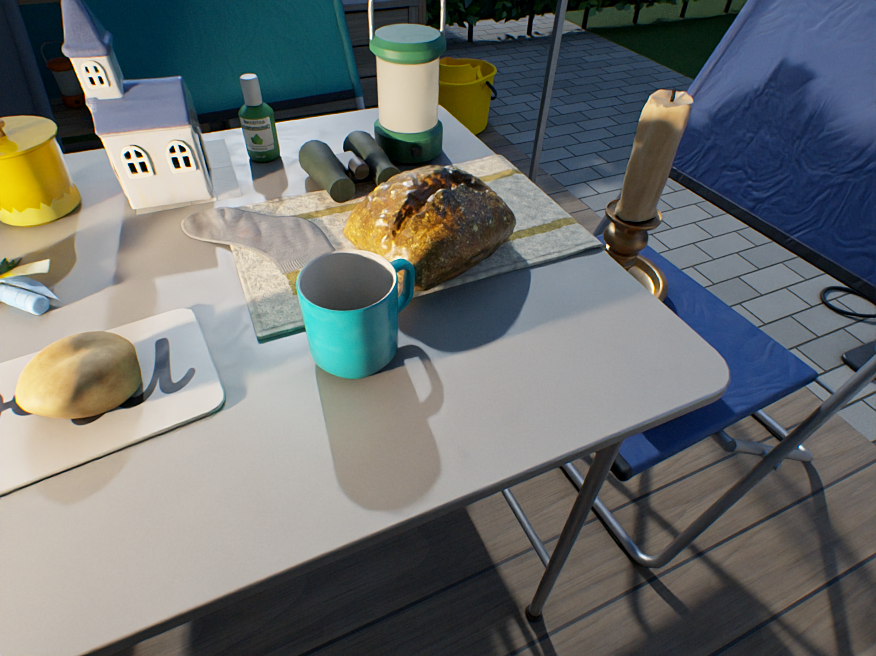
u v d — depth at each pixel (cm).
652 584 102.1
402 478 40.0
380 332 43.1
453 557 104.9
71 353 41.9
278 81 122.1
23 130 59.9
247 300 53.4
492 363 48.6
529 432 43.3
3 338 49.4
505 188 70.7
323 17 123.3
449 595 99.7
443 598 99.3
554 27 167.3
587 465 120.6
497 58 322.1
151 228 62.8
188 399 44.3
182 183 65.1
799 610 99.4
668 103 72.8
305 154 69.0
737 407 78.3
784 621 97.9
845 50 83.6
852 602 100.6
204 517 37.4
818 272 175.0
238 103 119.5
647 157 76.5
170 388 45.1
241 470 40.1
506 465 41.0
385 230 52.4
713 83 99.3
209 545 36.0
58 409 39.4
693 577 103.2
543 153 232.3
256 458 40.9
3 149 56.5
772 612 99.0
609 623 97.0
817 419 82.6
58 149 61.3
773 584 102.7
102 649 31.6
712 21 394.3
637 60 325.8
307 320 42.7
